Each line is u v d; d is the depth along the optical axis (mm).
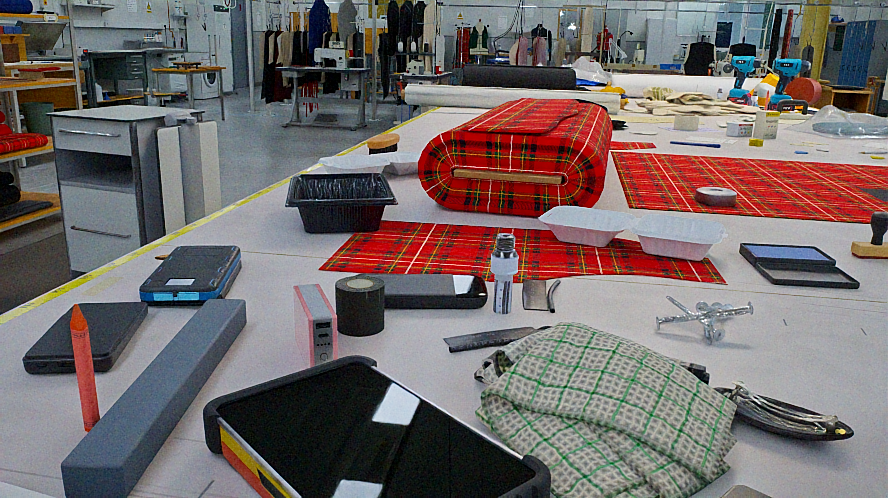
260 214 1186
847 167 1823
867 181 1634
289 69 9229
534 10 16689
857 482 491
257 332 717
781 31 15755
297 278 879
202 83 13057
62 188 2869
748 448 531
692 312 802
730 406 528
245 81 16543
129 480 456
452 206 1233
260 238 1047
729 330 753
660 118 2903
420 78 8060
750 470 504
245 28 16275
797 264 961
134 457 463
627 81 3903
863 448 534
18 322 723
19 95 7101
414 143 2031
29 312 750
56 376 613
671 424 495
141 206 2740
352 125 9437
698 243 950
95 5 10516
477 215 1218
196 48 13538
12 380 603
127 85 11874
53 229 4373
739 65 3579
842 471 504
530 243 1053
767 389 624
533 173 1181
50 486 464
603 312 795
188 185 2814
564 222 1120
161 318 745
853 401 606
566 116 1433
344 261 945
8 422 538
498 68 3480
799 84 3734
